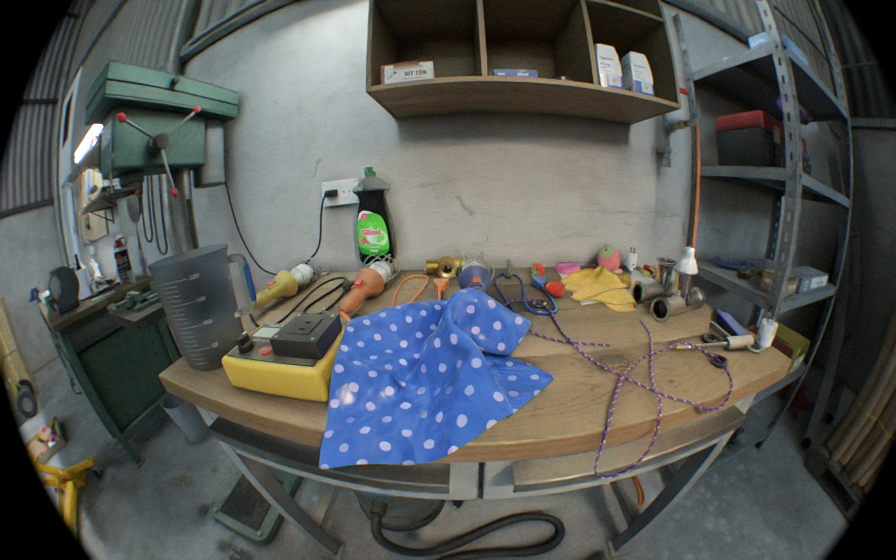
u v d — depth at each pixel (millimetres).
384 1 398
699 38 511
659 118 637
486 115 676
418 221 770
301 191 751
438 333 310
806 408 564
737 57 334
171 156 436
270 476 404
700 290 421
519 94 513
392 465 272
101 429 480
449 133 695
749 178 468
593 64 419
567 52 515
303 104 669
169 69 502
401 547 488
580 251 777
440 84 455
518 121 677
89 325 446
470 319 355
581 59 455
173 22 488
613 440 228
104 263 895
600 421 235
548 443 227
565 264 750
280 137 699
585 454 267
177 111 416
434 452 213
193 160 522
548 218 753
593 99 495
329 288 671
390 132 697
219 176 647
